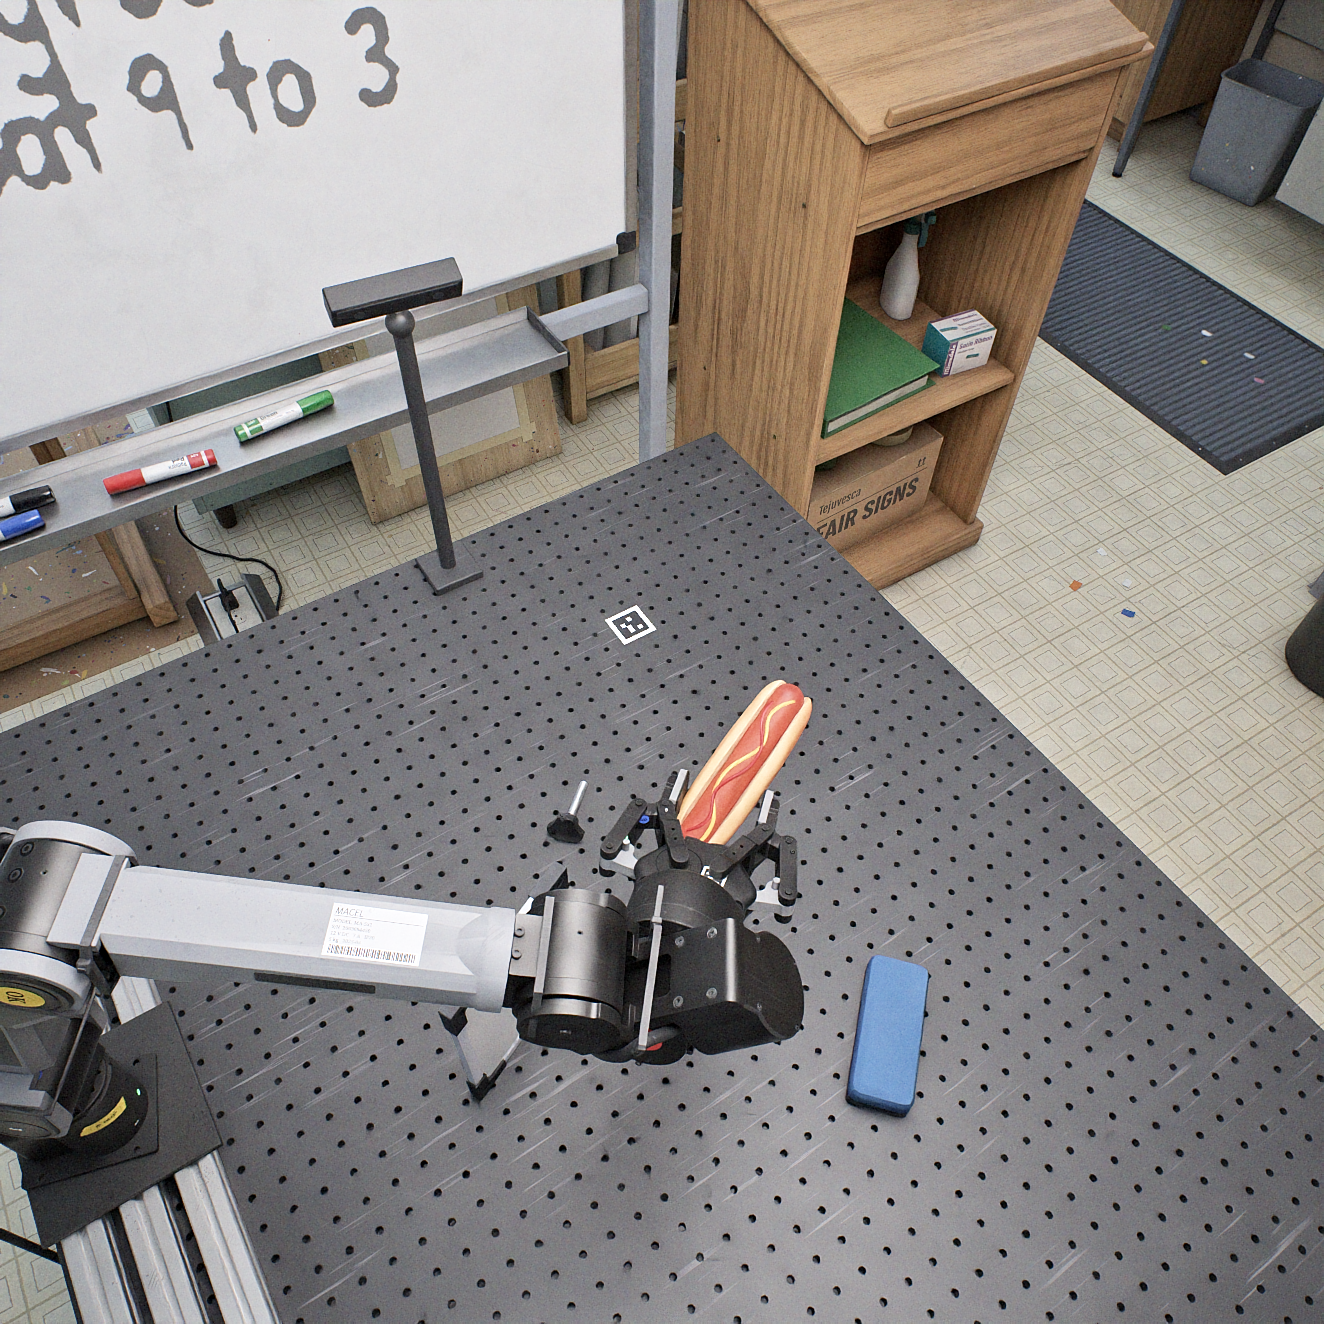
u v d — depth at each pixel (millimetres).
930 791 1113
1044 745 2002
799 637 1235
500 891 1036
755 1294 833
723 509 1361
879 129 1354
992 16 1488
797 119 1469
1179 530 2354
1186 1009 979
